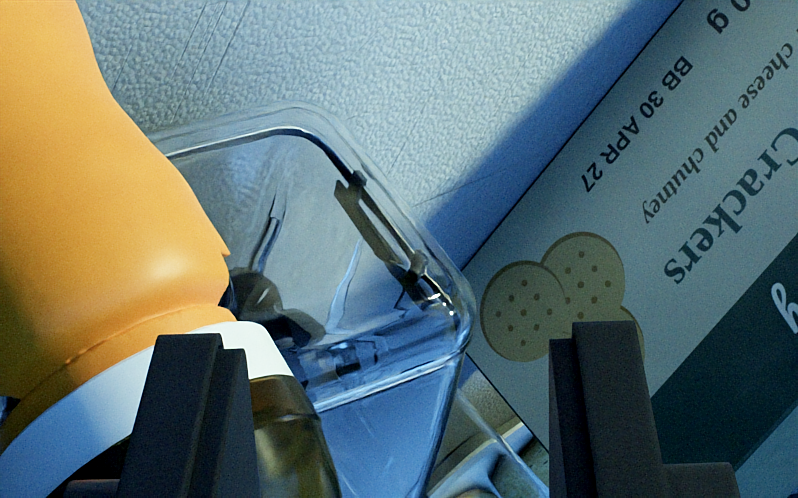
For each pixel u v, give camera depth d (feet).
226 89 1.558
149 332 1.015
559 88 1.877
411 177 1.830
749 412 1.800
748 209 1.824
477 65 1.759
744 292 1.817
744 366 1.808
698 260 1.851
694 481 0.462
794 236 1.792
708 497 0.455
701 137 1.864
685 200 1.867
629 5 1.844
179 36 1.475
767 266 1.806
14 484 1.010
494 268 1.995
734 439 1.806
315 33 1.576
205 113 1.564
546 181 1.968
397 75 1.692
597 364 0.464
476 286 2.006
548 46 1.809
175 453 0.436
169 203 1.061
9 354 1.000
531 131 1.905
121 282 1.008
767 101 1.825
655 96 1.901
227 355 0.484
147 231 1.032
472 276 2.011
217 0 1.471
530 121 1.889
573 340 0.484
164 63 1.487
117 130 1.082
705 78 1.869
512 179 1.951
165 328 1.020
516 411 1.959
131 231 1.026
